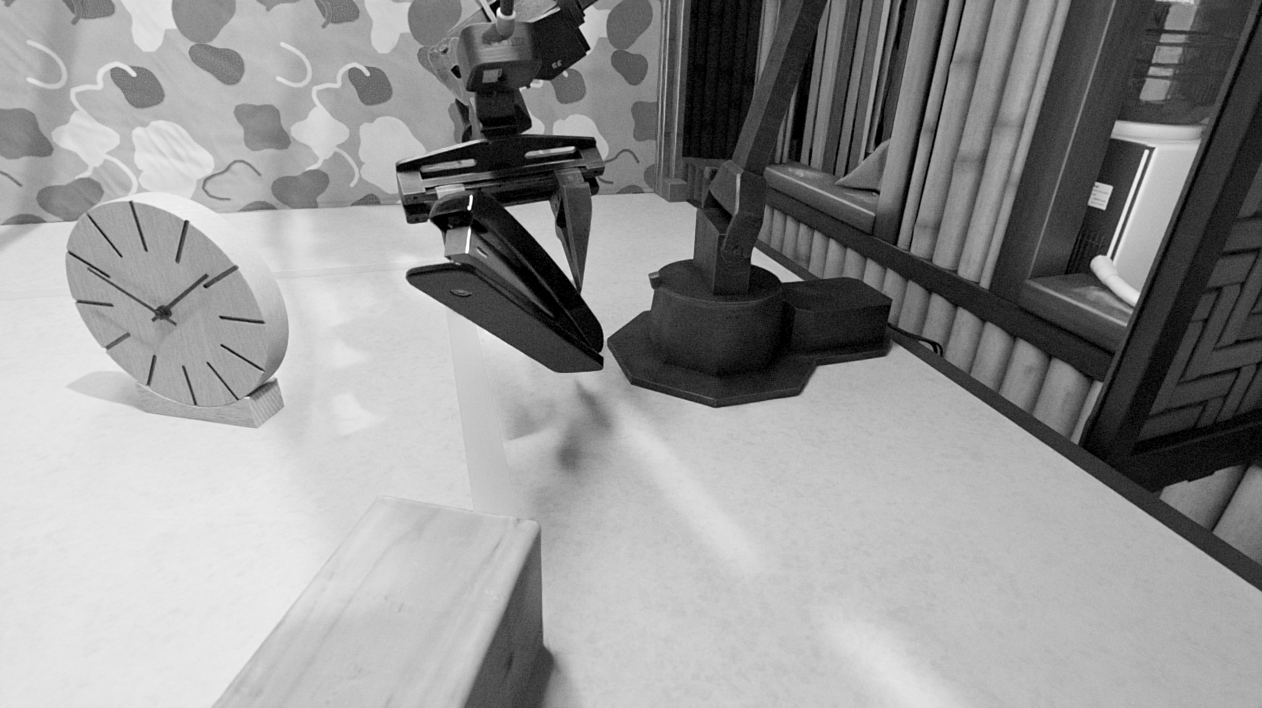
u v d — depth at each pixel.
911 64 1.480
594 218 1.123
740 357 0.621
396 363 0.643
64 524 0.430
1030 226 1.241
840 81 2.270
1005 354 1.360
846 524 0.458
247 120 1.039
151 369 0.531
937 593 0.405
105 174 1.004
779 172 2.062
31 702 0.320
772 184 2.102
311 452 0.511
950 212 1.436
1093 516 0.474
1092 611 0.395
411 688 0.239
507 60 0.407
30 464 0.484
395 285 0.823
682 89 1.187
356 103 1.075
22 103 0.938
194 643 0.354
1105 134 1.159
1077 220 1.232
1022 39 1.218
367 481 0.482
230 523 0.438
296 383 0.603
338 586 0.279
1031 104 1.216
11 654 0.343
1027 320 1.275
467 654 0.253
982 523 0.463
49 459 0.490
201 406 0.538
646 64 1.193
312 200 1.117
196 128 1.016
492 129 0.466
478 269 0.355
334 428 0.541
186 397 0.535
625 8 1.138
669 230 1.075
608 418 0.569
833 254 1.865
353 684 0.239
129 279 0.491
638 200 1.242
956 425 0.577
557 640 0.365
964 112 1.385
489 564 0.295
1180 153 1.204
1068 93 1.135
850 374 0.655
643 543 0.435
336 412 0.562
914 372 0.663
